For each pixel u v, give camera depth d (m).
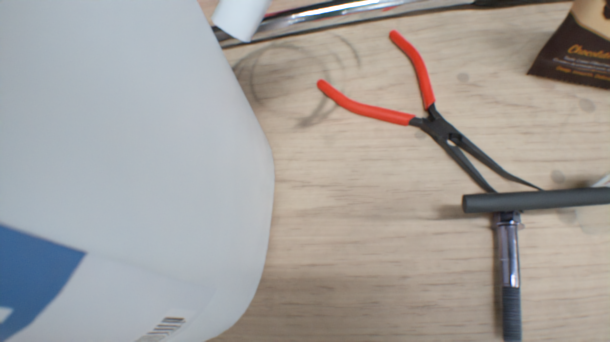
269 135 0.229
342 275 0.187
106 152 0.070
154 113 0.086
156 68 0.086
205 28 0.120
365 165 0.211
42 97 0.054
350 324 0.176
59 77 0.057
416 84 0.229
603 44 0.168
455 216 0.191
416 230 0.191
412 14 0.254
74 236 0.065
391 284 0.181
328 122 0.227
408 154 0.210
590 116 0.202
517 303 0.157
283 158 0.221
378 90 0.231
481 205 0.154
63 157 0.060
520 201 0.151
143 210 0.084
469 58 0.231
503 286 0.163
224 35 0.252
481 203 0.154
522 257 0.176
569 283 0.167
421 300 0.176
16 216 0.052
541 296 0.167
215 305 0.141
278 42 0.262
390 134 0.217
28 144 0.052
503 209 0.154
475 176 0.191
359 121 0.224
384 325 0.174
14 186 0.051
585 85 0.209
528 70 0.216
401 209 0.197
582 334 0.156
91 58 0.064
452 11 0.251
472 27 0.242
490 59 0.229
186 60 0.101
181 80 0.099
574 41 0.174
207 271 0.124
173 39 0.094
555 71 0.209
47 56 0.054
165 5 0.089
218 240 0.128
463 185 0.197
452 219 0.190
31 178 0.054
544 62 0.205
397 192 0.201
